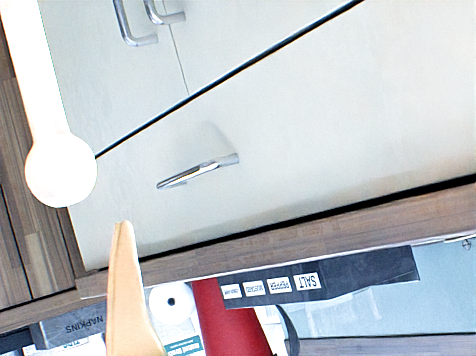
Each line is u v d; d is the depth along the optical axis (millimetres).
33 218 2146
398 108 866
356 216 928
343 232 954
